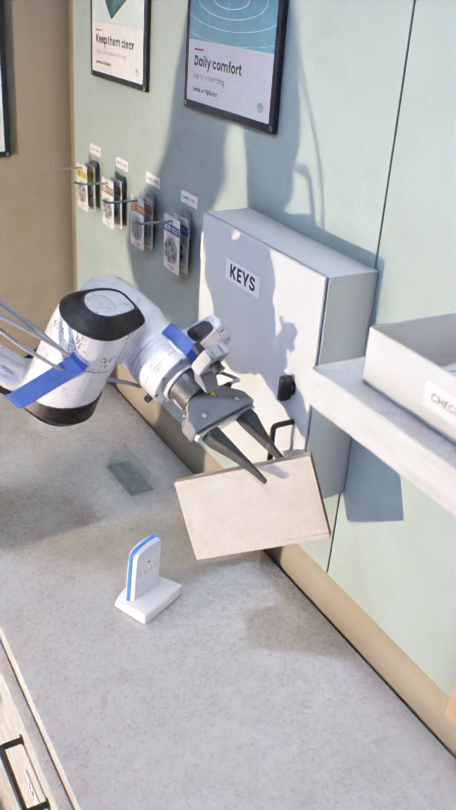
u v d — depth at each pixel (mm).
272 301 1023
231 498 984
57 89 1787
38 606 1219
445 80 803
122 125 1525
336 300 938
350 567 1120
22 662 1117
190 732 1031
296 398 1016
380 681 1128
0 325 1973
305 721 1058
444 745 1039
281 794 958
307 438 1022
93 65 1576
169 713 1056
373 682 1126
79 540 1368
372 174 928
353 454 1065
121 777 965
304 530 972
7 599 1228
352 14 905
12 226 1877
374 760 1009
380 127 901
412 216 884
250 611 1240
